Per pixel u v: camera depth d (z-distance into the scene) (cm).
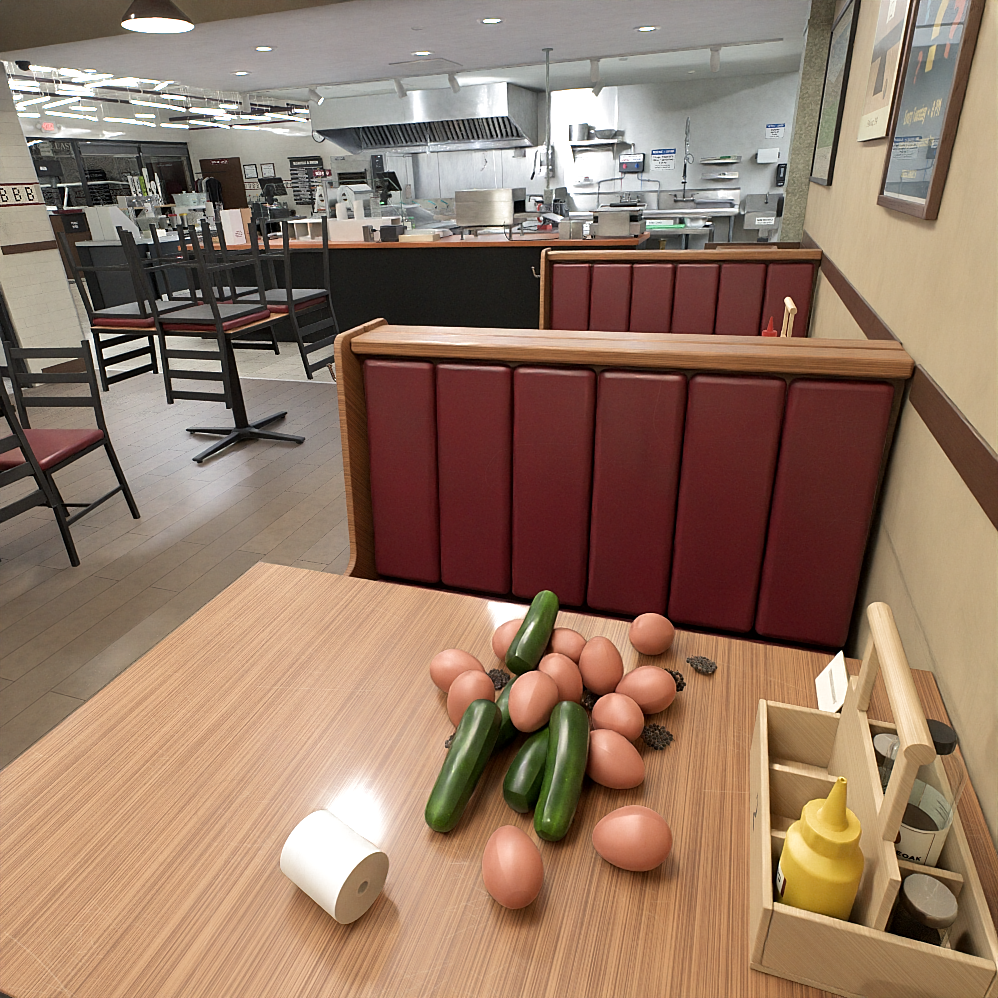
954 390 96.3
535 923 62.8
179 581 263.0
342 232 614.3
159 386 527.0
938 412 99.9
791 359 120.8
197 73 583.7
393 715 88.0
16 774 81.5
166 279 391.0
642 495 139.4
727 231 831.4
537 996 57.2
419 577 164.5
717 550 137.7
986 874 65.1
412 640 102.2
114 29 427.2
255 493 335.5
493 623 105.2
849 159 222.8
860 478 124.6
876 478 124.2
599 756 74.2
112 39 439.2
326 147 1409.1
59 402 289.8
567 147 850.7
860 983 54.8
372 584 116.8
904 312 129.3
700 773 77.5
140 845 72.0
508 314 570.7
